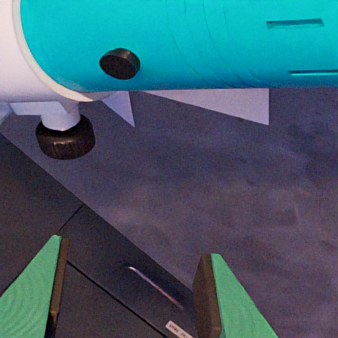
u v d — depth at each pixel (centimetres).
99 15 25.9
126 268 189.3
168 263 54.8
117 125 43.7
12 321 15.1
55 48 27.4
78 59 27.3
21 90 29.6
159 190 47.4
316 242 44.5
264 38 23.5
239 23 23.6
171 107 40.3
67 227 184.3
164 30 24.9
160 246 53.2
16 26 27.3
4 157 178.0
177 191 46.6
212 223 47.8
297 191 41.3
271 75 24.9
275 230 45.3
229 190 44.1
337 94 34.2
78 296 182.7
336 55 23.0
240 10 23.4
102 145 46.1
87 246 186.5
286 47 23.5
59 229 183.0
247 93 36.7
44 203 181.9
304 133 37.3
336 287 47.5
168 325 195.7
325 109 35.3
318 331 53.4
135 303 191.3
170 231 50.9
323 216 42.1
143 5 25.0
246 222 46.0
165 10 24.6
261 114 37.4
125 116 42.5
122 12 25.4
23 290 16.2
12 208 177.0
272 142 39.0
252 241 47.5
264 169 41.1
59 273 17.2
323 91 34.5
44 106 34.6
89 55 27.0
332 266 45.8
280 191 42.0
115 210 51.9
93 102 42.9
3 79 29.2
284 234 45.3
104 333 184.9
